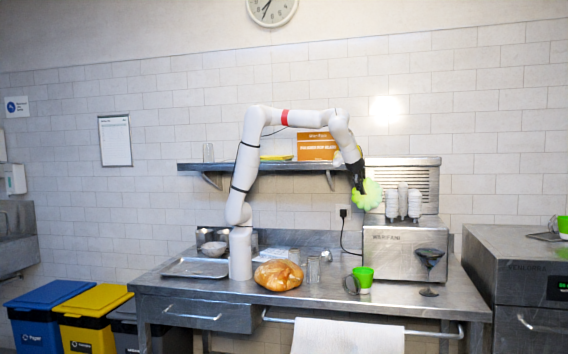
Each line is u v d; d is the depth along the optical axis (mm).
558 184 1678
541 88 1648
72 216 2405
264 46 1944
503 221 1756
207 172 1913
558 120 1646
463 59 1713
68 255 2454
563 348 1234
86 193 2353
